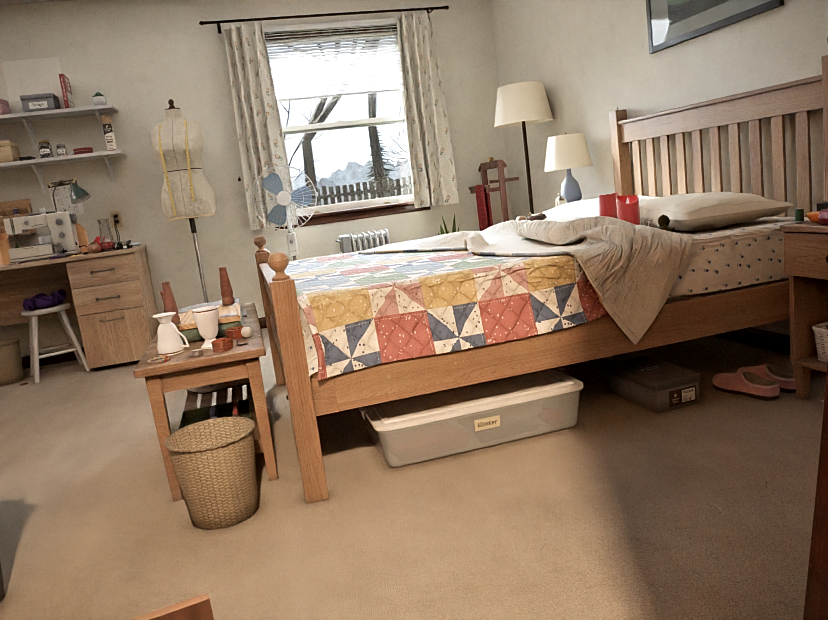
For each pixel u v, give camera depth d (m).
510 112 4.347
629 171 3.700
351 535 1.781
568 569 1.503
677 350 3.100
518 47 4.830
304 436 1.968
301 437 1.966
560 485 1.914
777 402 2.316
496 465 2.105
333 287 2.148
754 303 2.346
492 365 2.116
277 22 4.779
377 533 1.775
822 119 2.475
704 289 2.310
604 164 3.991
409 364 2.043
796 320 2.272
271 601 1.523
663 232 2.254
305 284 2.327
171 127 4.373
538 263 2.133
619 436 2.206
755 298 2.344
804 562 1.410
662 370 2.466
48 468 2.580
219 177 4.827
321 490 2.005
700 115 3.016
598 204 3.121
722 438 2.084
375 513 1.888
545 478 1.971
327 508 1.956
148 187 4.712
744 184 2.920
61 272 4.478
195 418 2.479
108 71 4.540
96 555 1.838
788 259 2.221
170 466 2.114
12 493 2.366
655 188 3.449
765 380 2.399
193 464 1.849
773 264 2.378
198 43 4.663
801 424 2.108
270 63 4.762
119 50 4.539
